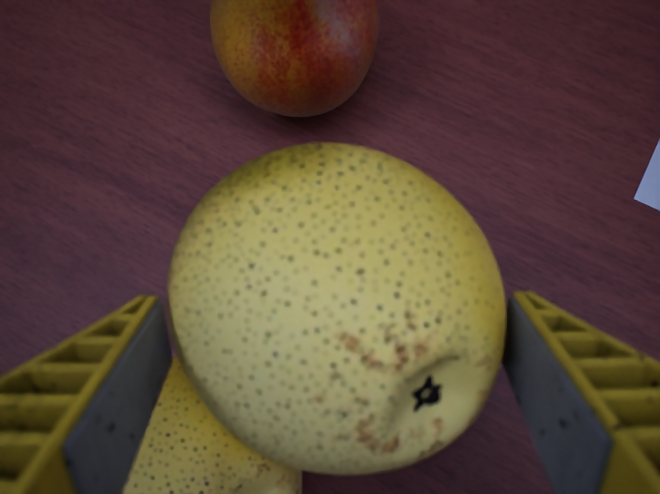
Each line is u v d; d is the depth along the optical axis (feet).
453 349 0.305
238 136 0.791
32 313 0.749
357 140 0.777
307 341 0.294
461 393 0.333
